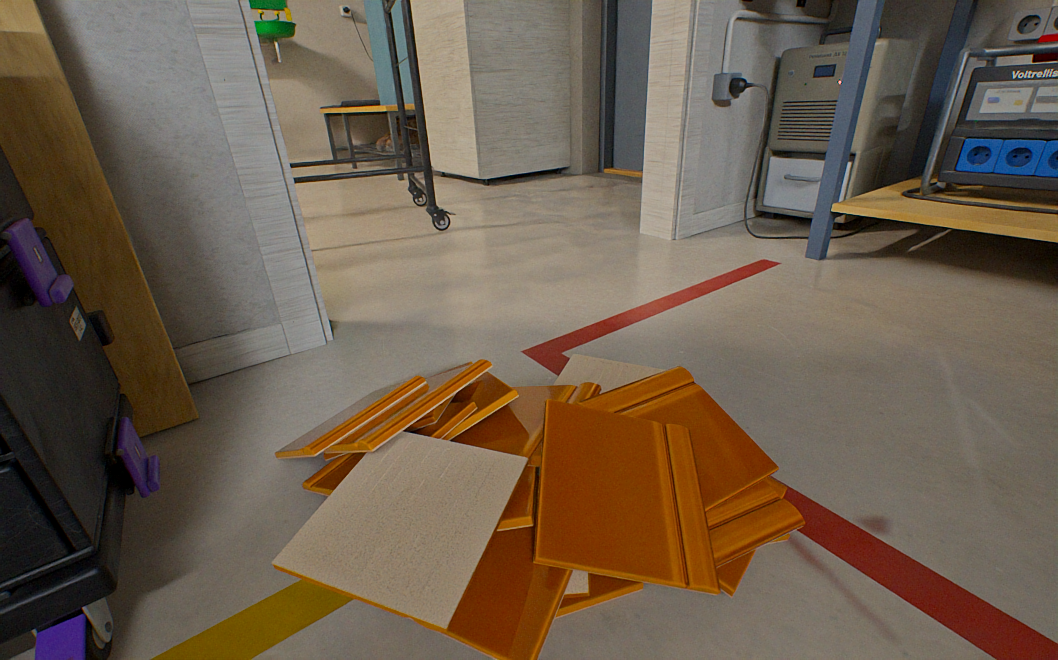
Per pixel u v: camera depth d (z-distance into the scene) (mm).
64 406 375
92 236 580
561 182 2432
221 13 648
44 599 331
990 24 1224
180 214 703
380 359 820
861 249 1233
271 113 727
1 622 320
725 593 410
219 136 700
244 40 671
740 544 414
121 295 607
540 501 392
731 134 1397
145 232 686
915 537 451
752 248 1284
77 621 357
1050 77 923
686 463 447
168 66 643
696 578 374
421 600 323
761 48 1350
